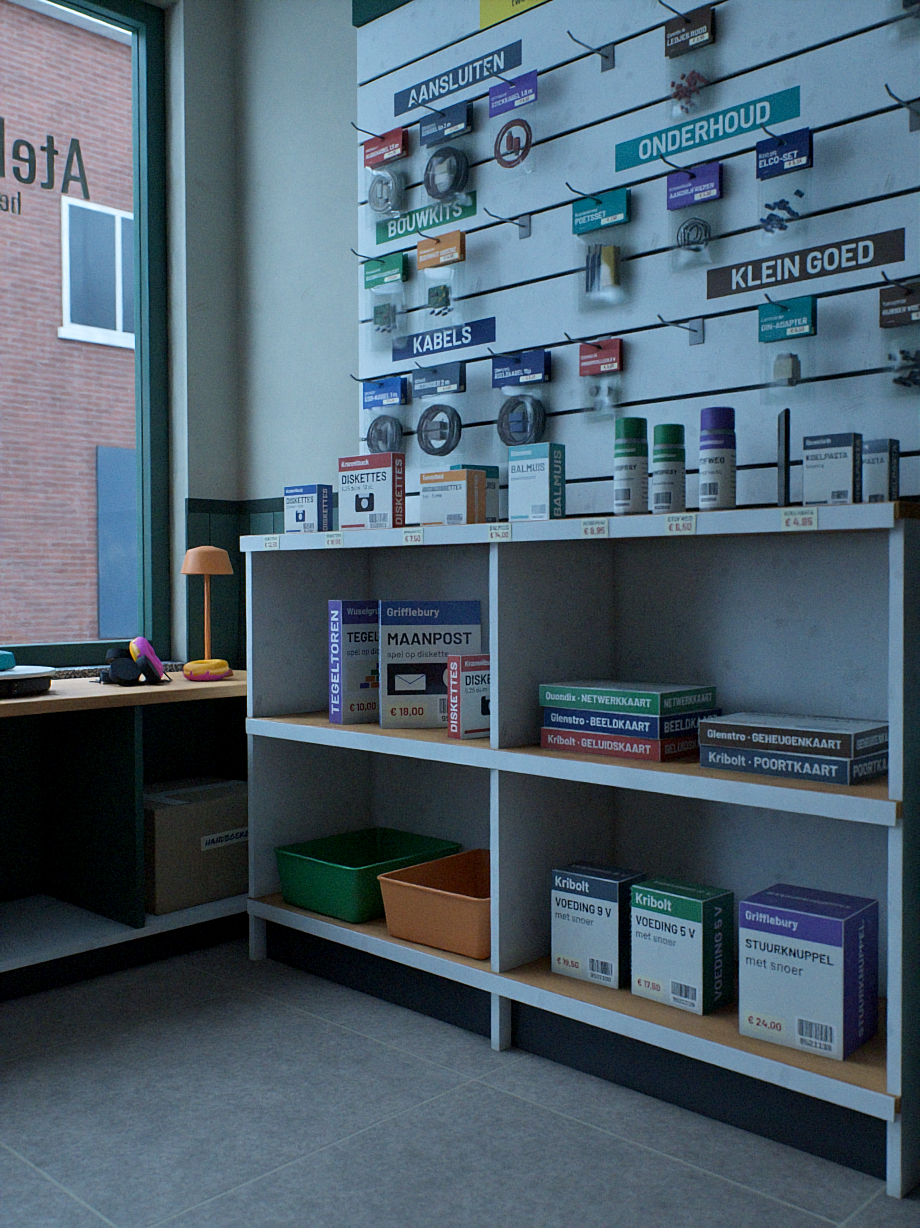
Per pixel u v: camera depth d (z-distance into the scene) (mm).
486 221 2315
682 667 2034
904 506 1433
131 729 2307
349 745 2150
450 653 2192
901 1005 1447
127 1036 1988
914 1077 1478
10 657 2277
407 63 2470
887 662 1780
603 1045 1805
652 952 1784
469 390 2356
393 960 2079
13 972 2167
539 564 1975
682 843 2041
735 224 1931
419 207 2445
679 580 2035
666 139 2020
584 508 2160
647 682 1937
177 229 2869
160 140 2883
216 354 2915
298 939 2328
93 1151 1584
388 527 2164
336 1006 2125
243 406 2946
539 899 1987
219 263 2918
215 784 2695
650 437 2056
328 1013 2090
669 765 1727
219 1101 1736
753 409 1915
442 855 2337
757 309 1916
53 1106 1722
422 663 2185
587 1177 1510
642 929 1797
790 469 1871
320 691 2498
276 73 2826
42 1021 2058
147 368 2874
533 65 2224
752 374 1915
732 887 1974
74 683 2502
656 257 2040
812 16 1830
